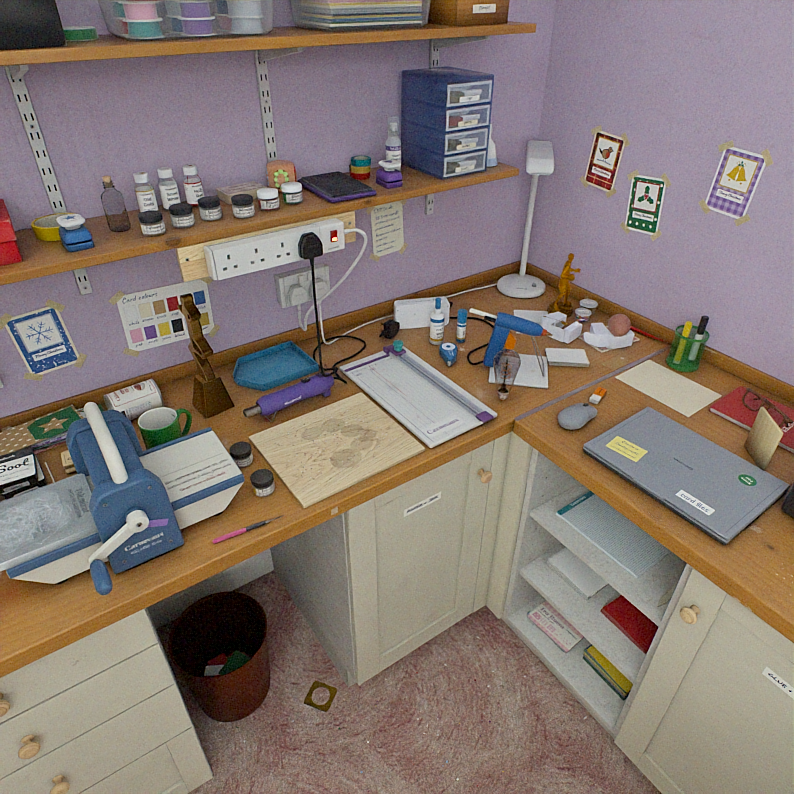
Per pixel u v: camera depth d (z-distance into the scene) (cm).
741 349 153.1
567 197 183.0
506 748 163.7
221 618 176.1
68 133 115.2
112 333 138.9
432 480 138.7
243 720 169.5
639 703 141.1
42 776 112.7
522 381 151.8
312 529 152.6
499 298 191.6
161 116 122.9
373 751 162.9
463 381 152.9
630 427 133.9
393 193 137.1
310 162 146.2
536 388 150.5
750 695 113.6
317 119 142.0
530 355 162.1
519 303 188.8
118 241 112.3
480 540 166.2
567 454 130.0
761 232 139.7
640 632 152.5
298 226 126.4
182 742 132.7
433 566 159.9
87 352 137.8
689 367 156.0
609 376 154.8
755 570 105.0
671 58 143.6
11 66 99.8
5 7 85.7
